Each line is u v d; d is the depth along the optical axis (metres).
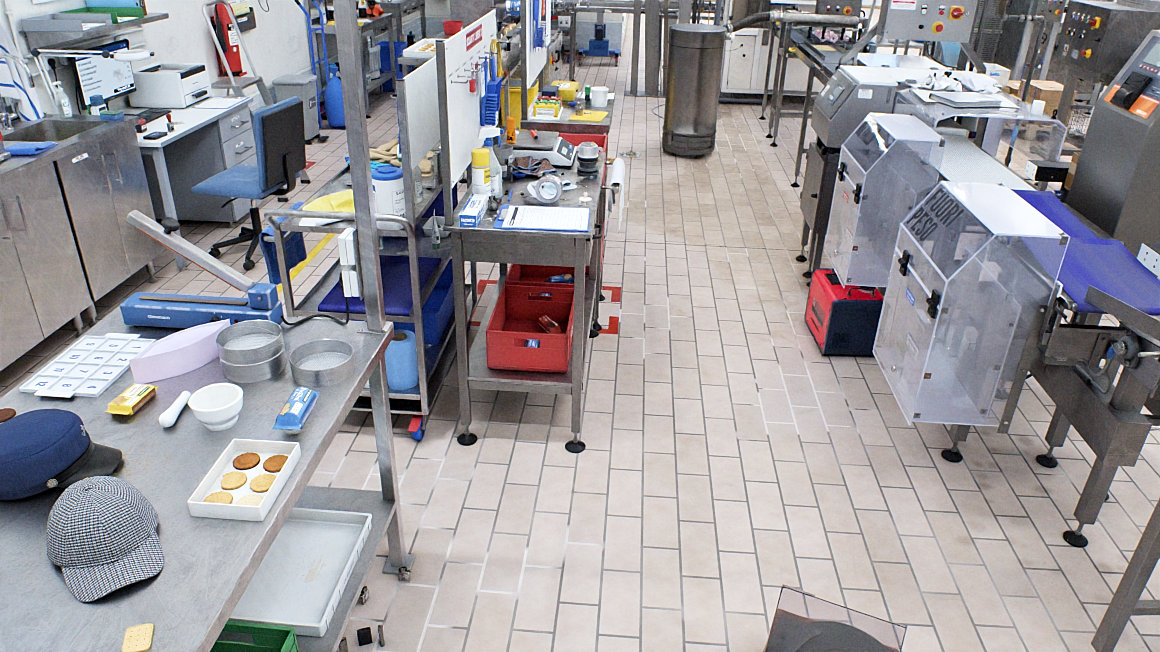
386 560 2.533
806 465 3.018
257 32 6.425
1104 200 2.969
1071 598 2.435
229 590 1.308
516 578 2.479
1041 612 2.384
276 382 1.883
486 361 3.068
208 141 4.786
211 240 4.878
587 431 3.186
